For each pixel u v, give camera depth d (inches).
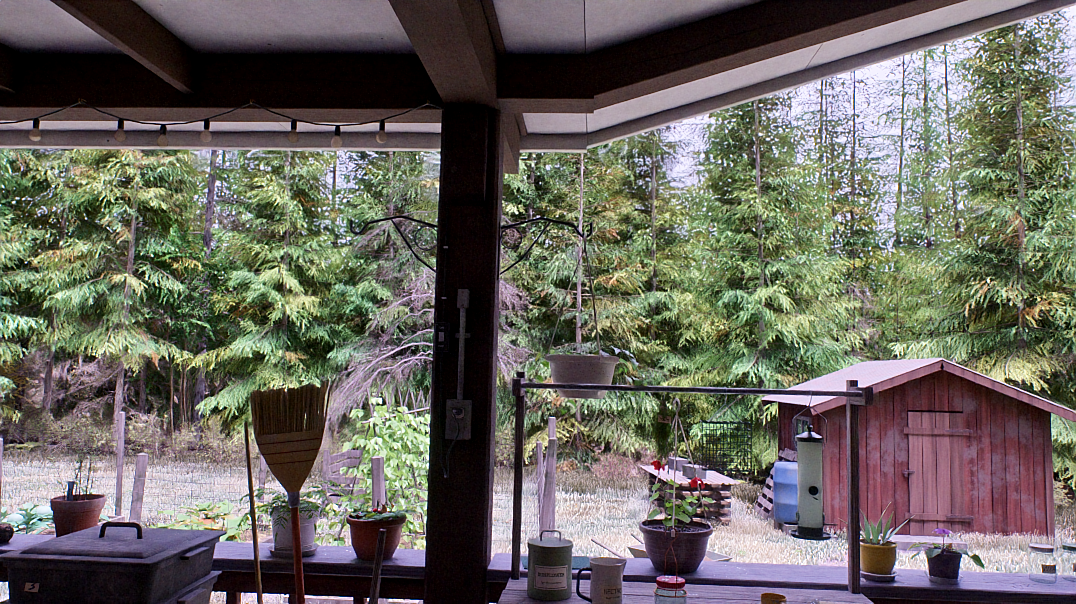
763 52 100.96
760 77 129.16
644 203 886.58
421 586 98.45
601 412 778.12
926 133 931.43
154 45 92.78
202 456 794.48
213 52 102.48
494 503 547.45
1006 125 694.72
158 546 81.81
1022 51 689.01
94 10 81.61
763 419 708.18
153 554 79.83
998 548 443.23
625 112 127.43
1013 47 715.10
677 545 93.75
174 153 842.89
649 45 99.29
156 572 78.44
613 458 709.26
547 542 83.46
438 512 95.20
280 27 94.49
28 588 77.69
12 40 100.27
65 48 102.38
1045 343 685.63
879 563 93.44
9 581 77.97
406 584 98.59
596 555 394.11
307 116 104.40
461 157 97.48
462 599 94.11
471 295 97.41
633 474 673.72
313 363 910.77
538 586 82.06
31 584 77.76
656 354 797.29
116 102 102.86
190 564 85.54
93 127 136.38
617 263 828.94
